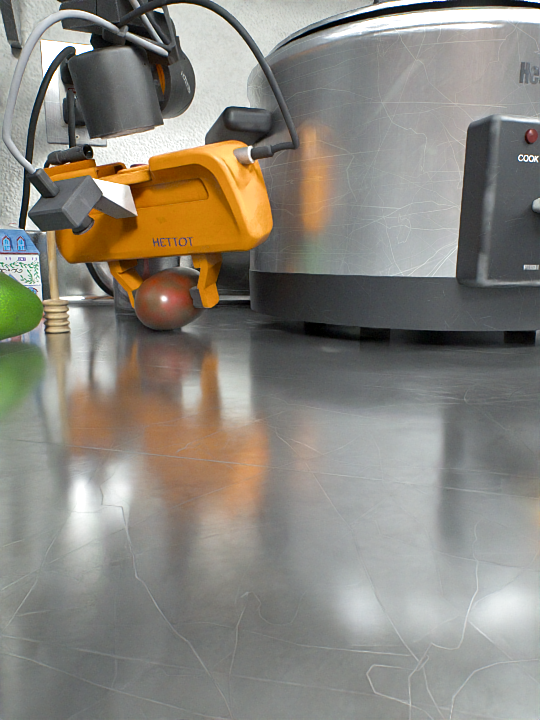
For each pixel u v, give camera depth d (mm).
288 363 319
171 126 673
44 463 164
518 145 322
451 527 128
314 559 114
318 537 123
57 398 237
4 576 107
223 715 75
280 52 389
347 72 355
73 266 644
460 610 98
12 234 508
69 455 171
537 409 228
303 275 402
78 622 94
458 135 340
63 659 85
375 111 351
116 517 131
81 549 117
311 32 383
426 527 128
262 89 423
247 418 211
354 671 83
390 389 260
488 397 247
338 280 383
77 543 119
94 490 146
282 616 96
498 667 84
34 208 346
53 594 101
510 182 325
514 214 331
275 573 109
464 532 126
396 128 348
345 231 375
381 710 76
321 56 365
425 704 77
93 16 326
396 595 102
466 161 341
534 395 251
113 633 91
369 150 357
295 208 400
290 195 403
